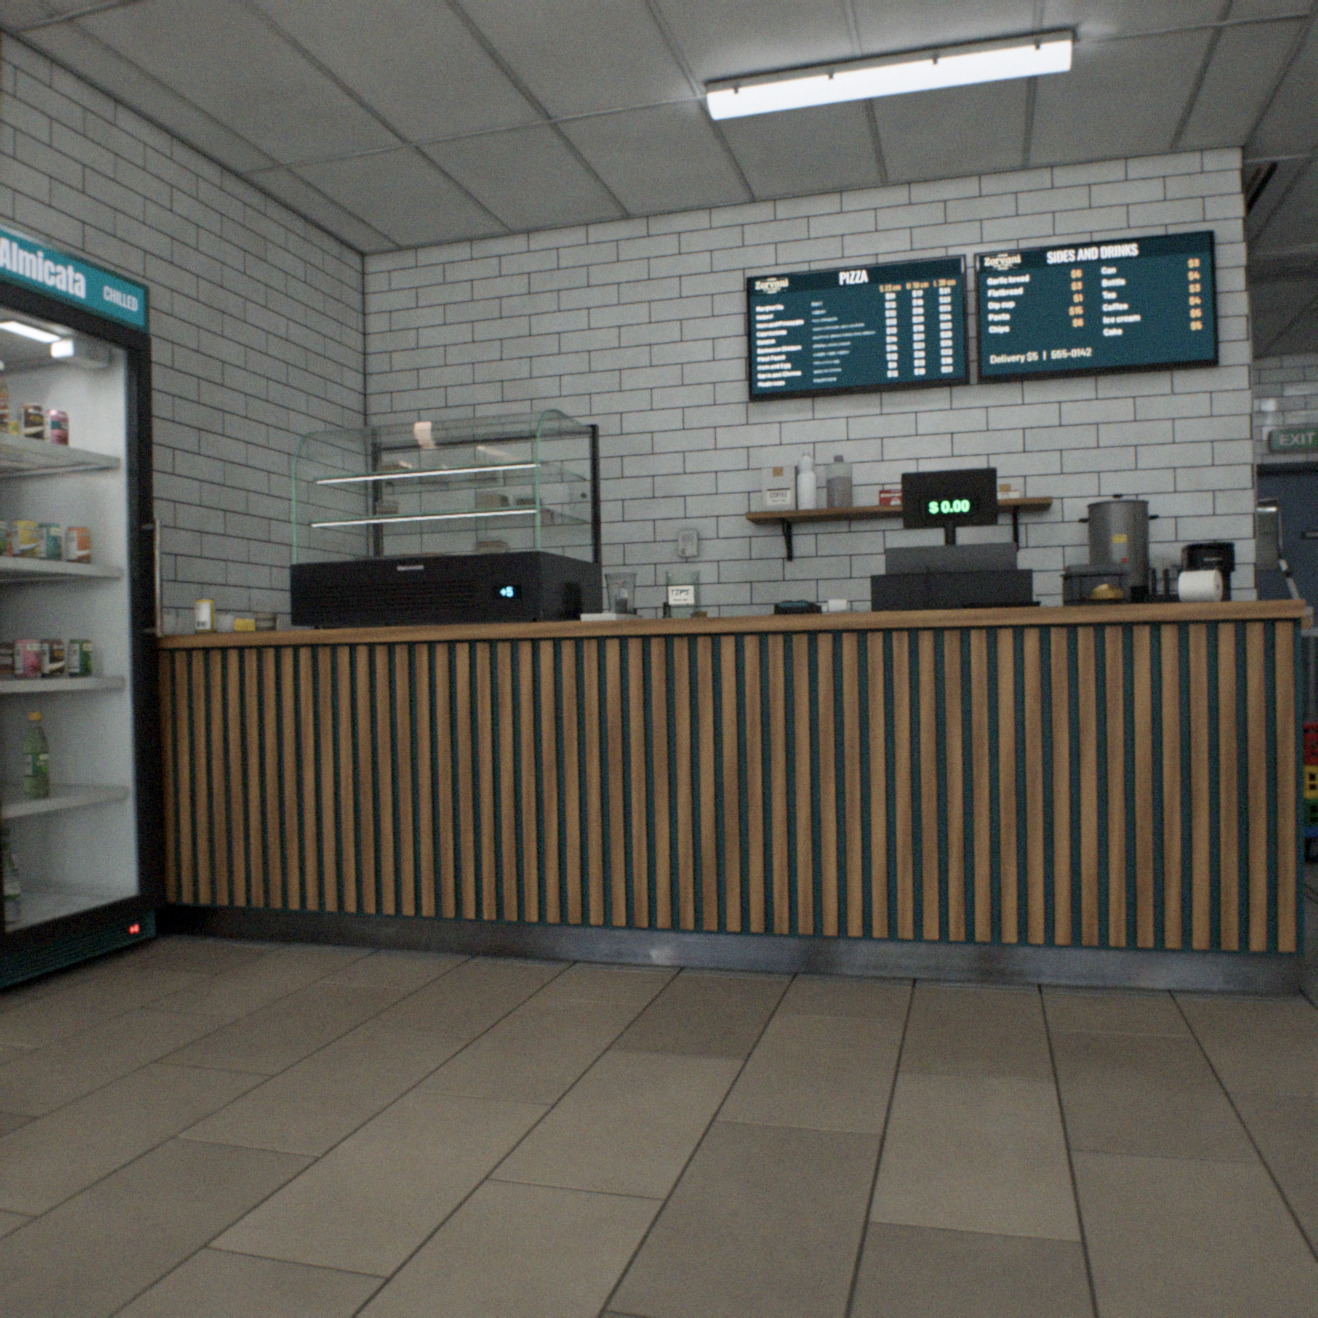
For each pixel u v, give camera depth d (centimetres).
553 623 294.6
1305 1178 165.3
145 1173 176.5
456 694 306.9
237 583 460.9
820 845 280.4
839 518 488.5
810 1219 159.2
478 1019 253.3
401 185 479.6
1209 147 451.9
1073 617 259.6
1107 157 462.7
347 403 545.0
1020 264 467.5
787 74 389.1
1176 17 356.7
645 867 291.2
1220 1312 132.1
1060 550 472.4
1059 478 472.1
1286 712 249.5
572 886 296.8
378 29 357.4
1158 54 380.3
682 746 288.1
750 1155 180.8
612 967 294.4
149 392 321.3
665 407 518.6
